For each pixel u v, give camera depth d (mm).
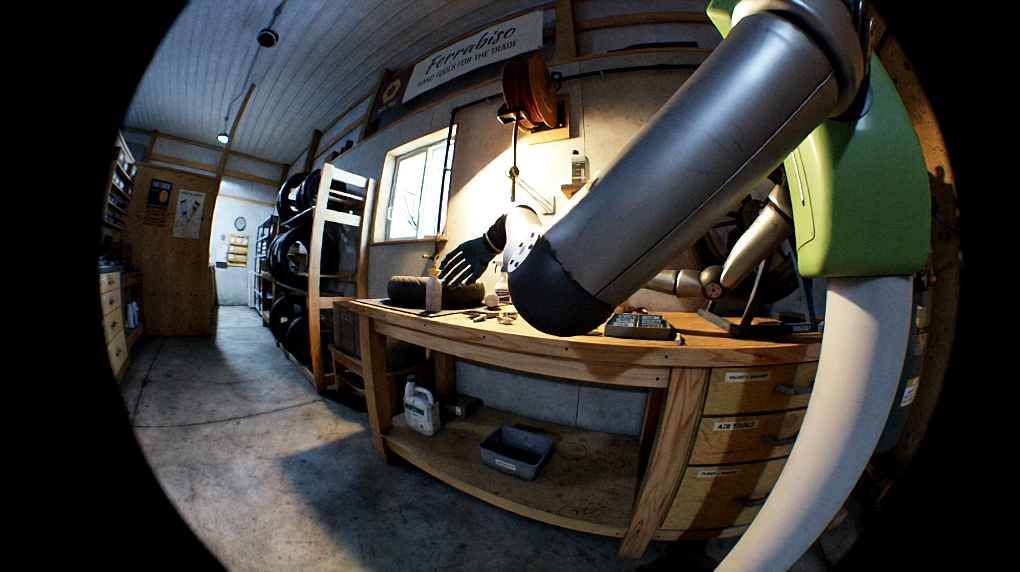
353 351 1399
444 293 956
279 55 1421
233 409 730
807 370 345
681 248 139
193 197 1196
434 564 415
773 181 633
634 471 780
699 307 1004
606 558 471
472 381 1461
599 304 168
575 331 179
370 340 973
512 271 187
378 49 2010
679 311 1041
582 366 628
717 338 517
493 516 715
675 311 1049
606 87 1232
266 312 2564
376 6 1371
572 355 567
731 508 354
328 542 331
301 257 2604
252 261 3717
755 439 380
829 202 126
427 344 847
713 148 102
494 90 1551
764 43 64
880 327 83
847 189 104
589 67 1279
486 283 1457
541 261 169
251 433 658
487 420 1232
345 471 770
